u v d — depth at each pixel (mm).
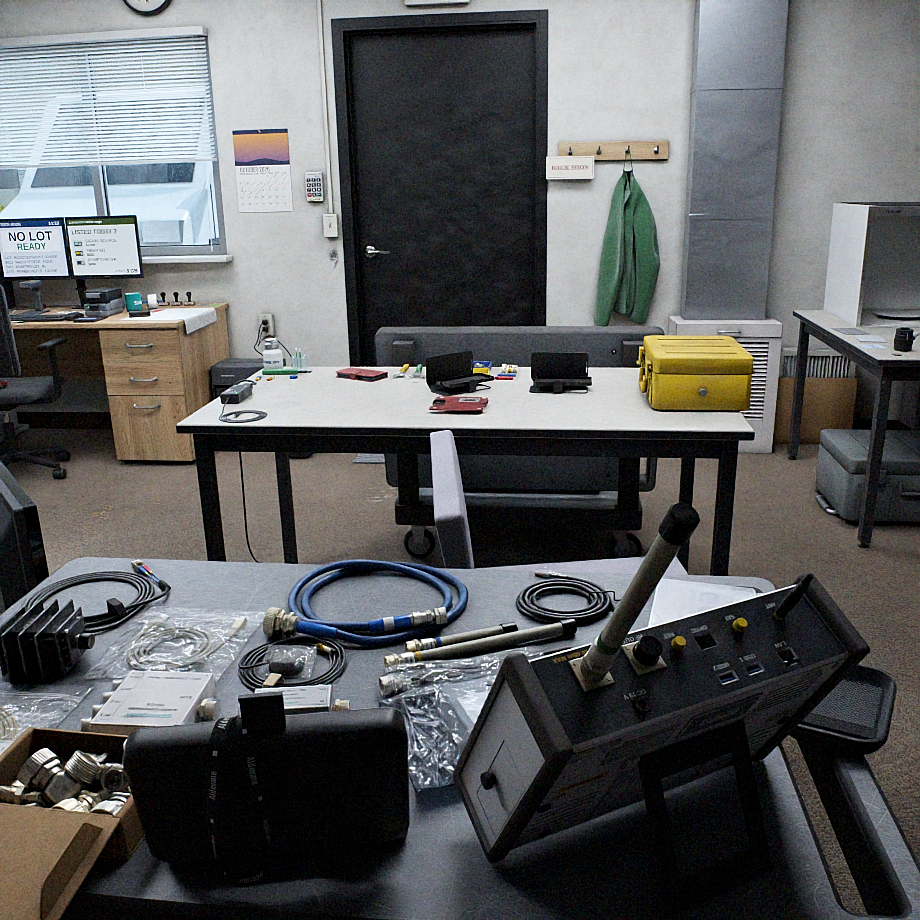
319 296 4786
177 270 4831
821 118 4232
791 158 4304
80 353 4875
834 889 663
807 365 4495
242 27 4405
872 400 4618
